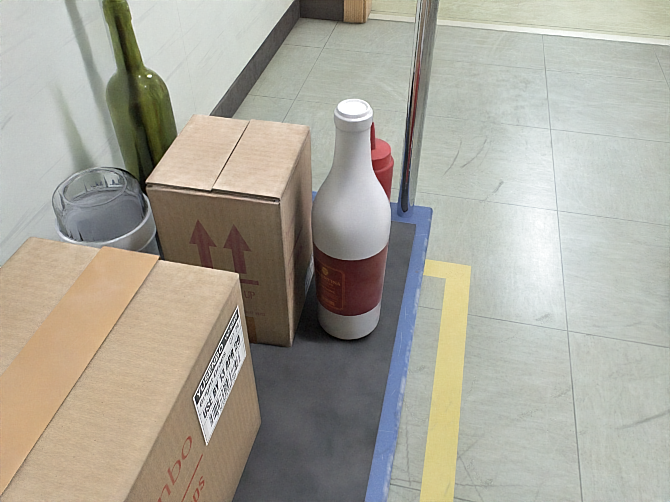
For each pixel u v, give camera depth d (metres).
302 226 0.644
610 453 0.764
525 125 1.355
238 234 0.566
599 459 0.757
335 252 0.585
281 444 0.588
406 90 1.476
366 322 0.667
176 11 1.049
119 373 0.387
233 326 0.460
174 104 1.096
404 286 0.748
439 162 1.245
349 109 0.516
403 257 0.787
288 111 1.398
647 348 0.888
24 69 0.703
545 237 1.072
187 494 0.425
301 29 1.748
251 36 1.442
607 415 0.804
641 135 1.325
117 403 0.370
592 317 0.932
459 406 0.813
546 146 1.291
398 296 0.735
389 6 1.882
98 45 0.839
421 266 0.780
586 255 1.037
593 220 1.107
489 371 0.857
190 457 0.418
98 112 0.864
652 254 1.039
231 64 1.342
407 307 0.726
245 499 0.548
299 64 1.580
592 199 1.154
